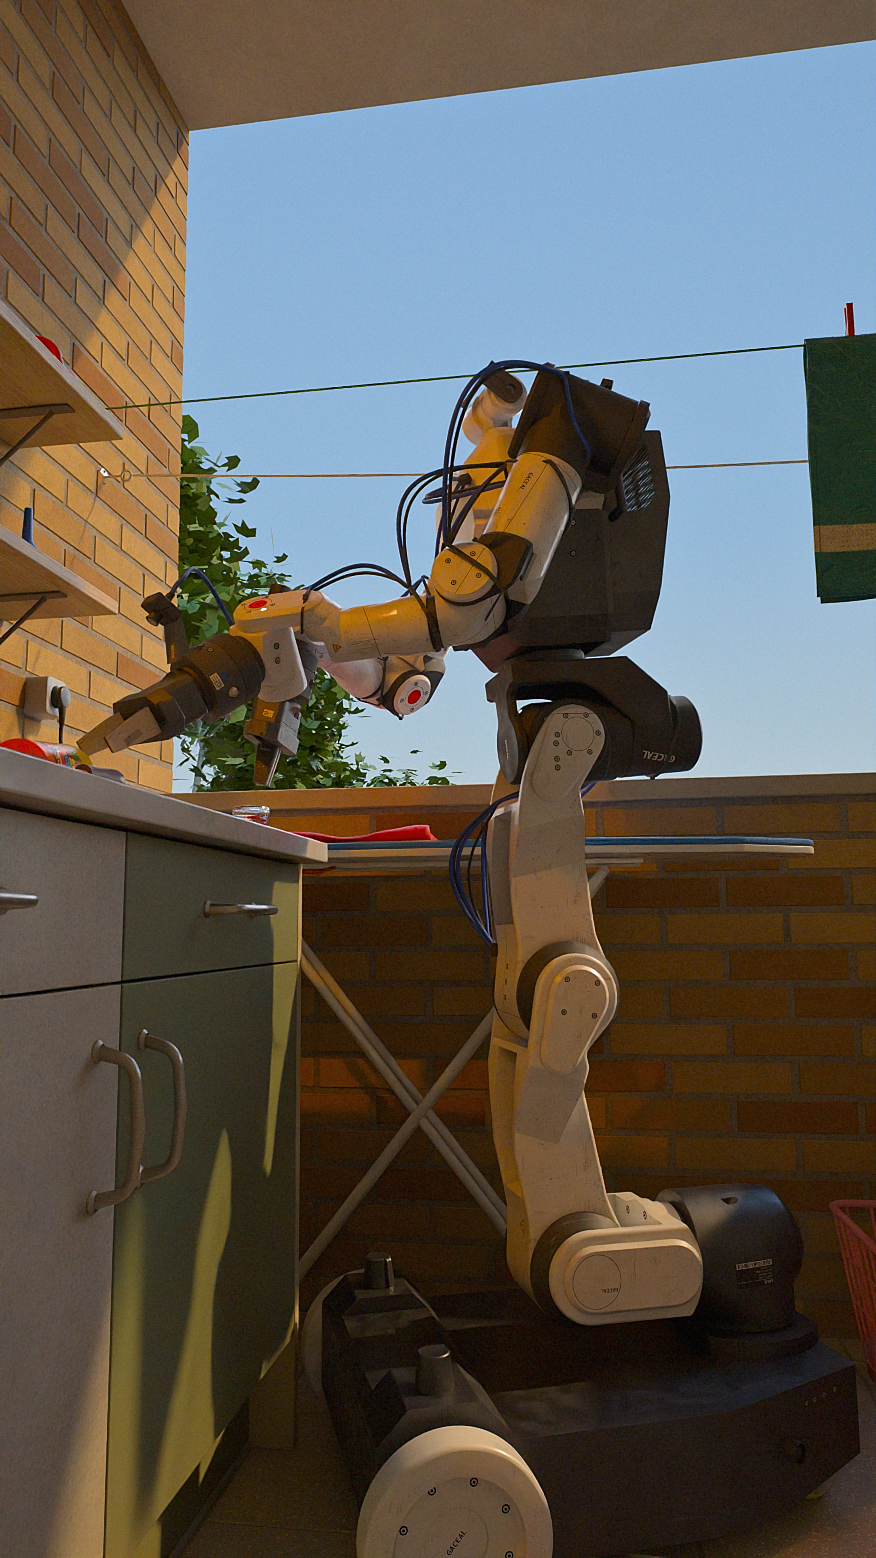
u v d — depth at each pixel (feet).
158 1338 3.381
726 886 6.440
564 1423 3.834
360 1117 6.595
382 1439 3.626
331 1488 4.446
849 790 6.344
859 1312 6.001
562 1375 4.242
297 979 5.059
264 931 4.577
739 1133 6.240
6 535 4.497
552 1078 4.391
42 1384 2.685
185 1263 3.614
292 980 4.970
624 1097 6.371
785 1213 4.680
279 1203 4.669
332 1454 4.732
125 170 7.306
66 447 6.354
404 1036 6.620
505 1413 3.917
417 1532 3.459
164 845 3.546
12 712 5.690
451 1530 3.491
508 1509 3.535
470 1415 3.694
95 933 3.042
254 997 4.418
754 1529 4.118
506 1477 3.493
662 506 4.851
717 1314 4.520
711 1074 6.302
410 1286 4.948
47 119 6.247
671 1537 3.798
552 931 4.607
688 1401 4.002
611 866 6.012
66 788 2.639
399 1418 3.650
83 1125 2.937
